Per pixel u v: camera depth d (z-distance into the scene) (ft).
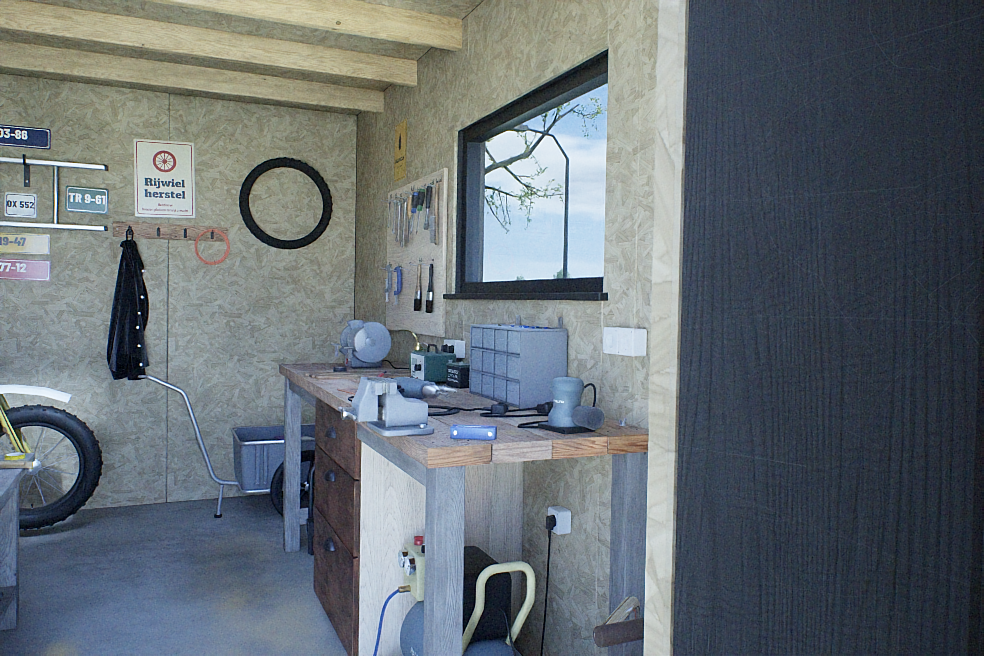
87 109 13.769
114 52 11.971
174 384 14.509
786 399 0.860
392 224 13.081
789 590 0.854
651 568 1.088
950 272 0.683
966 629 0.667
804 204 0.838
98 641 8.647
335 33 10.936
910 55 0.721
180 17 10.418
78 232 13.772
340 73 11.615
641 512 6.135
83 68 11.935
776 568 0.873
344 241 15.752
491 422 6.507
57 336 13.689
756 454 0.903
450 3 9.758
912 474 0.716
